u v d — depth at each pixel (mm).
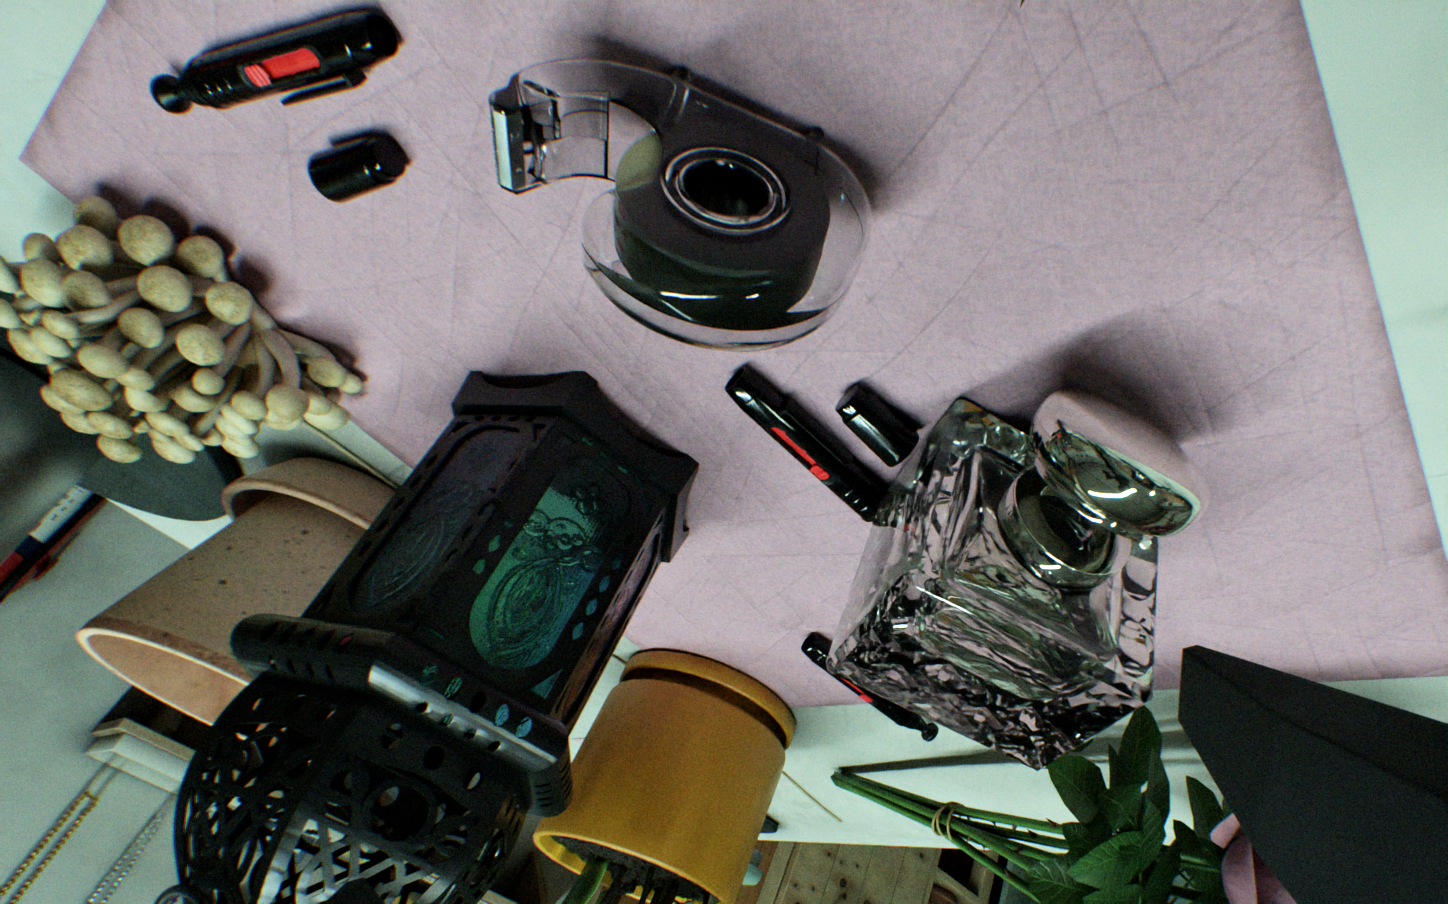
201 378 359
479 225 319
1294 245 241
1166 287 262
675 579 490
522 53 259
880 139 250
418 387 411
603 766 519
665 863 492
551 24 250
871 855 1887
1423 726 66
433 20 259
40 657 1407
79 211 347
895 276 286
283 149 316
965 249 271
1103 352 287
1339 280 246
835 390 336
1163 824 376
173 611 417
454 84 274
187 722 1539
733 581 473
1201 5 202
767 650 528
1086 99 226
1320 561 337
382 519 348
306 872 275
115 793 1453
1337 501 310
